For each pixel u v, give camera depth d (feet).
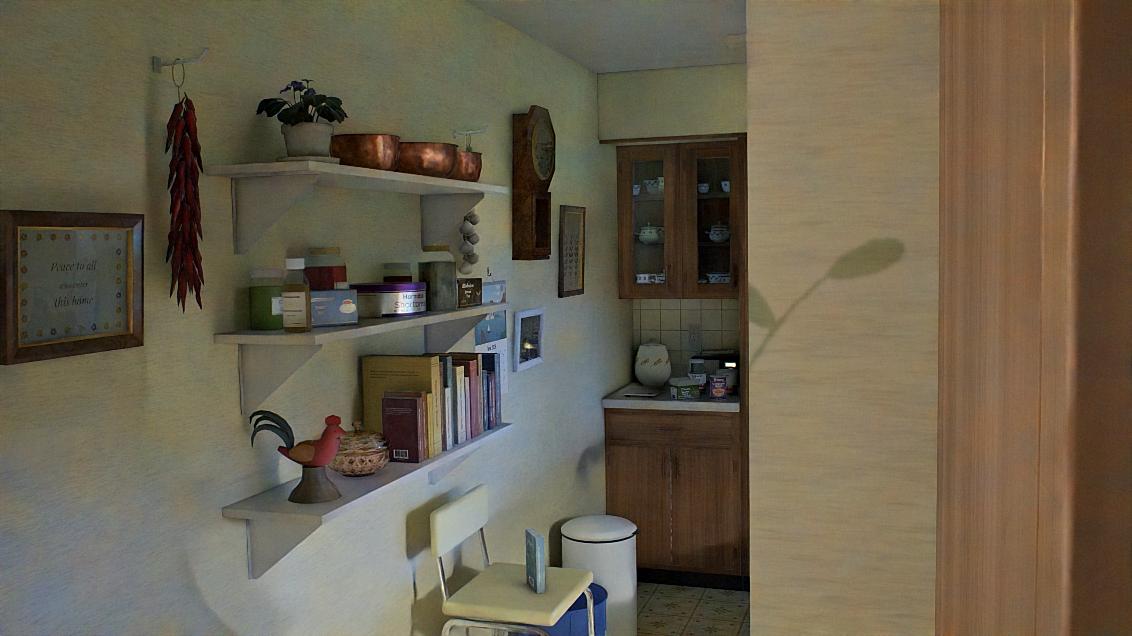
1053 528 0.358
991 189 0.593
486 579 9.599
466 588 9.355
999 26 0.547
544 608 8.800
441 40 10.005
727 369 15.817
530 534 9.289
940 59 1.240
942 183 1.191
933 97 1.283
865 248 1.324
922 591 1.334
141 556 6.021
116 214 5.653
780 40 1.338
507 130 11.726
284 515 6.577
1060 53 0.346
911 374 1.318
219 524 6.728
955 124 0.940
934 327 1.304
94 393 5.661
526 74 12.322
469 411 8.968
